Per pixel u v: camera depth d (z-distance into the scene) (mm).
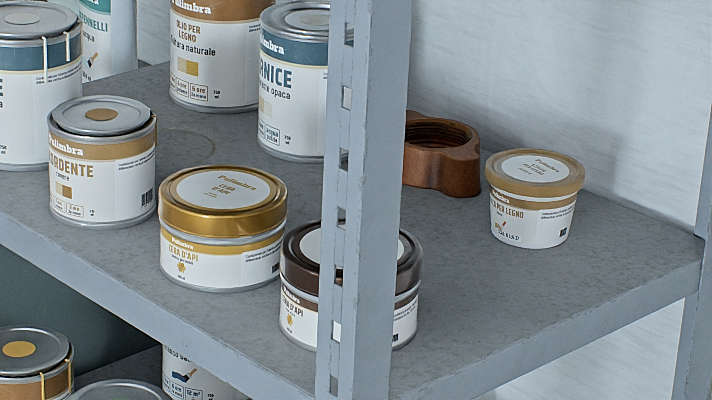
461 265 1341
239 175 1324
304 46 1468
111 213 1367
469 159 1445
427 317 1261
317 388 1139
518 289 1308
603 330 1304
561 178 1361
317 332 1124
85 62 1804
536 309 1279
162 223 1290
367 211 1065
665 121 1423
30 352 1591
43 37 1428
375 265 1088
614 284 1322
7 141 1458
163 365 1751
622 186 1475
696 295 1427
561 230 1373
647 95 1430
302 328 1207
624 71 1441
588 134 1488
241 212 1262
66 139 1347
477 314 1268
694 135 1405
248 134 1566
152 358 1830
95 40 1776
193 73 1599
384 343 1120
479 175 1459
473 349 1220
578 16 1463
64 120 1357
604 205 1456
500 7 1525
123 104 1398
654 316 1486
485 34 1547
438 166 1460
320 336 1123
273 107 1506
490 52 1548
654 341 1494
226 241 1265
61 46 1441
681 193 1430
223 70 1592
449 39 1582
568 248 1377
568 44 1479
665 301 1353
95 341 1824
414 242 1231
